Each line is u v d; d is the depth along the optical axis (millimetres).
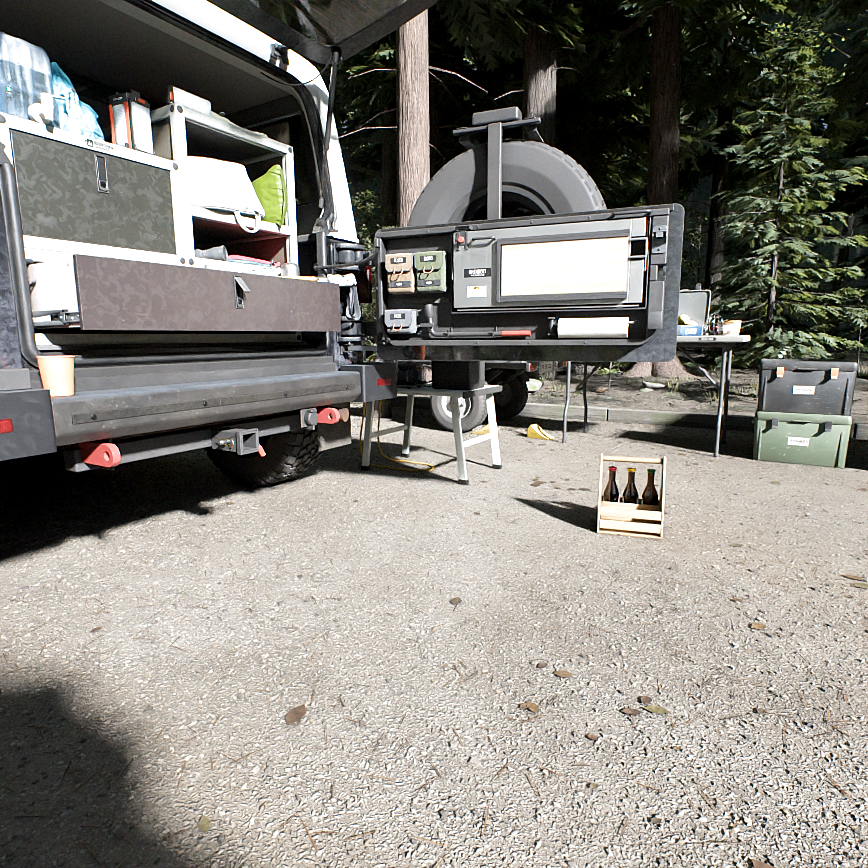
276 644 1416
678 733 1088
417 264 2069
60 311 1432
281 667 1317
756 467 3261
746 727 1103
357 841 860
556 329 1977
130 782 979
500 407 5290
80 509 2559
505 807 920
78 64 2070
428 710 1161
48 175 1510
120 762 1025
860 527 2237
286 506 2579
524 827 882
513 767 1005
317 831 878
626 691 1218
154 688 1242
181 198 1837
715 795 941
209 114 1955
